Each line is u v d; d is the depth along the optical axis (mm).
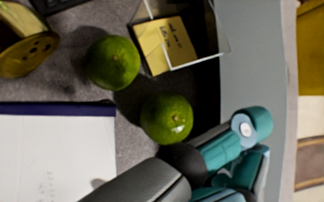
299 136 2087
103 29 257
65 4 222
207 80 297
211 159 63
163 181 50
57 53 233
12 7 152
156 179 50
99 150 252
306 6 812
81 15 243
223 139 69
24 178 212
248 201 52
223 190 56
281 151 180
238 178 66
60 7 220
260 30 205
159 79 289
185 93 305
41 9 212
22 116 211
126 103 272
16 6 155
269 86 201
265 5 192
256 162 76
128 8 269
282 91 181
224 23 279
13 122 207
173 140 231
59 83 236
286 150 424
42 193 220
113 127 259
